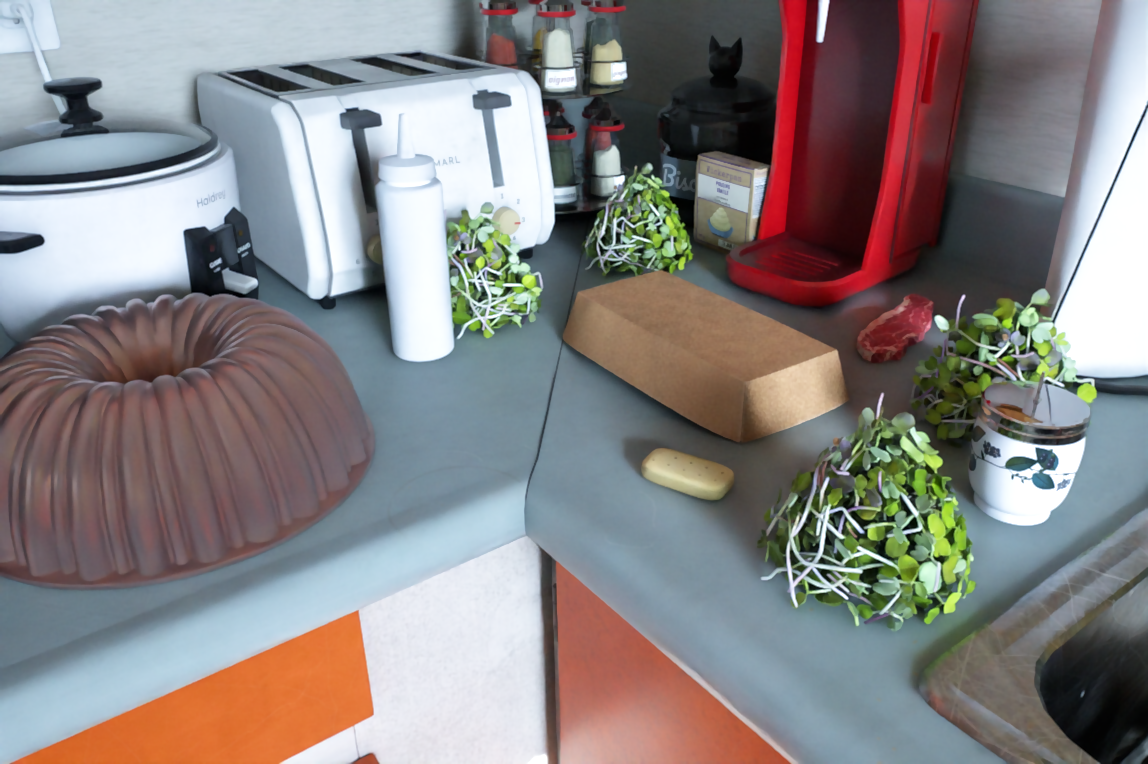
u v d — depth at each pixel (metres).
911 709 0.430
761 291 0.867
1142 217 0.652
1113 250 0.663
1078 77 0.818
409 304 0.736
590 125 1.072
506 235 0.809
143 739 0.533
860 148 0.867
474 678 0.711
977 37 0.881
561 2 0.970
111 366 0.602
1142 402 0.685
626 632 0.612
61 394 0.520
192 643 0.484
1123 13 0.630
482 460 0.626
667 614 0.495
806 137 0.908
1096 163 0.655
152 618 0.490
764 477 0.603
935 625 0.479
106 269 0.706
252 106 0.816
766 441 0.643
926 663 0.455
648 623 0.506
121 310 0.634
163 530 0.518
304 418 0.568
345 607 0.533
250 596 0.505
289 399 0.565
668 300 0.766
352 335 0.810
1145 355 0.693
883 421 0.501
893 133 0.810
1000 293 0.876
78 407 0.518
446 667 0.689
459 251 0.820
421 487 0.598
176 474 0.513
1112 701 0.546
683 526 0.557
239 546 0.538
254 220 0.905
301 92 0.824
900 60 0.784
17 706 0.443
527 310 0.821
